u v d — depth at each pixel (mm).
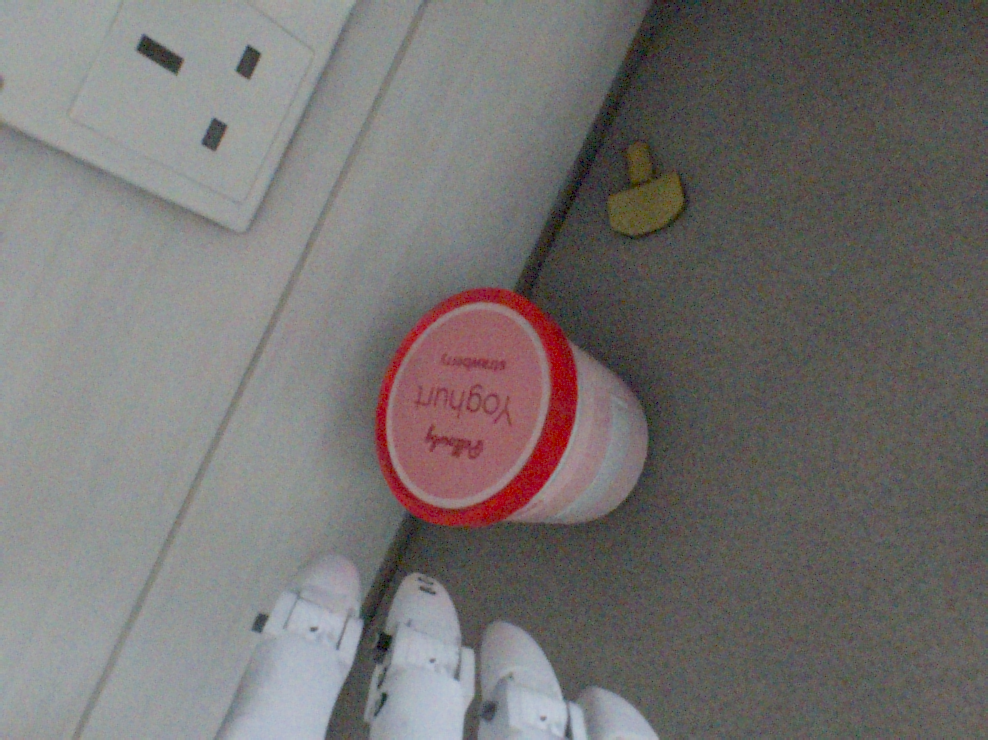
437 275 293
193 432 244
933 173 237
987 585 200
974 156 231
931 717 199
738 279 267
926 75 247
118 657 254
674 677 242
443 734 106
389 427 249
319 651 111
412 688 113
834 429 233
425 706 110
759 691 226
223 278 234
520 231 316
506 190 303
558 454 212
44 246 197
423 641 126
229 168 214
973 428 211
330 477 291
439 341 246
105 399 221
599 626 262
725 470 250
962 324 220
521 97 291
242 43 205
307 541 294
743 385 255
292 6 211
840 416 233
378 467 306
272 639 110
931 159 238
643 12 322
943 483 212
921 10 254
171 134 200
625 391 262
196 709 284
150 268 217
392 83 251
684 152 295
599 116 337
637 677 249
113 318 215
